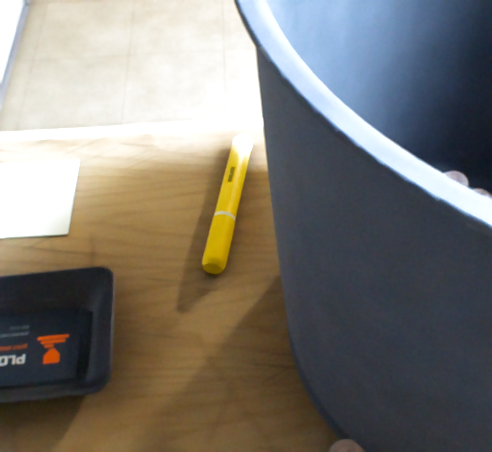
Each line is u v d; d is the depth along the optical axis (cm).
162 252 45.9
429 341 20.5
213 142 52.3
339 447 36.0
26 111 186.2
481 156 46.9
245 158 49.4
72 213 48.3
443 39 39.5
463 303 17.7
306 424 38.2
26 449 37.8
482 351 19.0
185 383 39.9
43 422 38.7
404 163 14.8
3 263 45.7
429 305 18.9
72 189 49.5
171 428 38.3
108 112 185.0
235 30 206.2
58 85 192.7
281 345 41.3
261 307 43.0
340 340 26.4
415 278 18.4
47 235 47.0
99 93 190.0
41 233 47.1
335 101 16.1
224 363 40.7
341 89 38.4
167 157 51.4
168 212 48.1
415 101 42.9
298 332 33.4
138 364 40.8
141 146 52.2
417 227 16.6
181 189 49.4
